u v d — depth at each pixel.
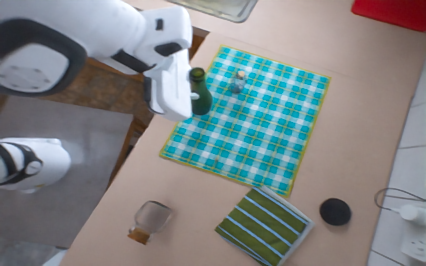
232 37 0.637
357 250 0.491
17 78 0.209
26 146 0.505
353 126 0.574
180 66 0.357
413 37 0.663
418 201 0.445
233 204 0.507
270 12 0.668
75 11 0.191
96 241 0.474
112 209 0.493
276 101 0.582
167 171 0.522
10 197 0.577
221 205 0.505
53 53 0.203
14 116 0.639
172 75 0.333
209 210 0.501
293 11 0.673
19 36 0.182
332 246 0.491
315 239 0.493
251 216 0.493
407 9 0.682
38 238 0.553
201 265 0.469
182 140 0.542
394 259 0.434
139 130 0.741
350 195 0.524
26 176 0.489
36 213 0.569
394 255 0.438
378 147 0.561
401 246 0.433
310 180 0.530
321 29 0.658
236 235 0.481
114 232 0.480
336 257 0.485
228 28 0.645
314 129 0.567
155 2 0.661
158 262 0.467
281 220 0.494
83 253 0.466
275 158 0.539
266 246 0.477
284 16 0.666
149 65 0.278
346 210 0.503
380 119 0.583
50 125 0.636
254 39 0.638
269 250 0.475
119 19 0.224
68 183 0.593
